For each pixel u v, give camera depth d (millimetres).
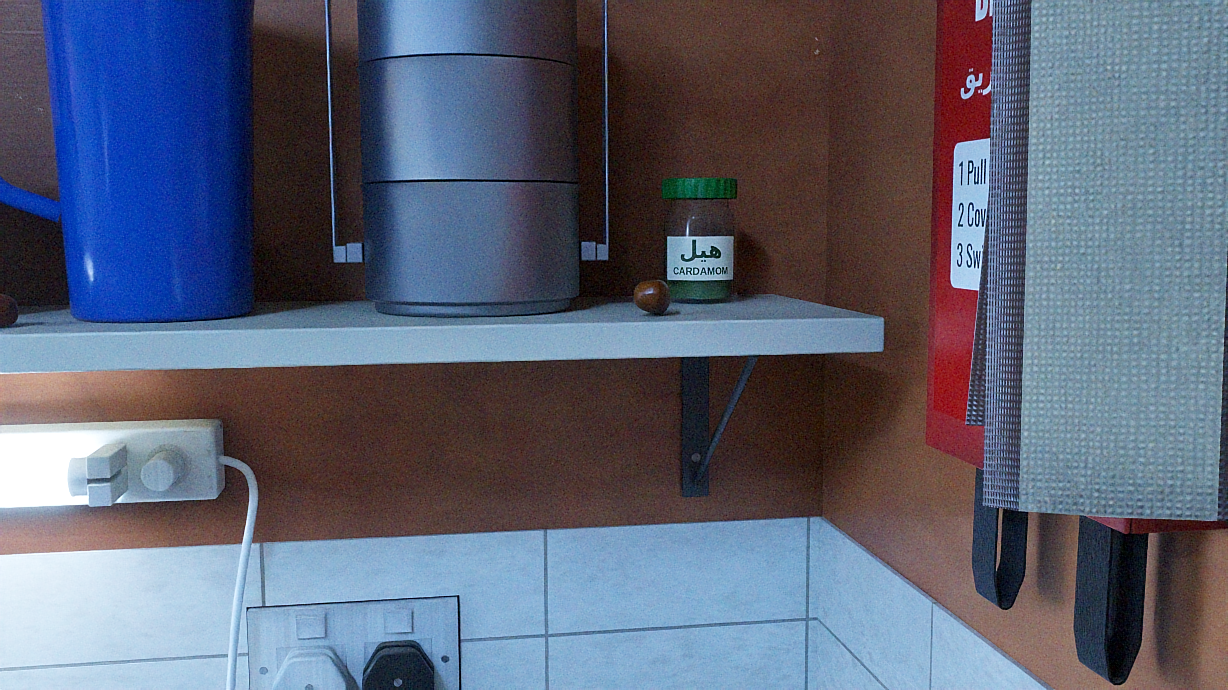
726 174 830
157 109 607
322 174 785
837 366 831
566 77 665
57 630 786
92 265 618
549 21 648
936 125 559
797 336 632
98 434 747
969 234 527
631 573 847
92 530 786
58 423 775
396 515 819
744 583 862
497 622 835
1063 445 234
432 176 635
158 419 785
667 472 847
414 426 814
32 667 786
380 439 811
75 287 629
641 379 836
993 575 539
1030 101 233
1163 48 225
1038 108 232
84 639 789
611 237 822
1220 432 227
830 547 843
